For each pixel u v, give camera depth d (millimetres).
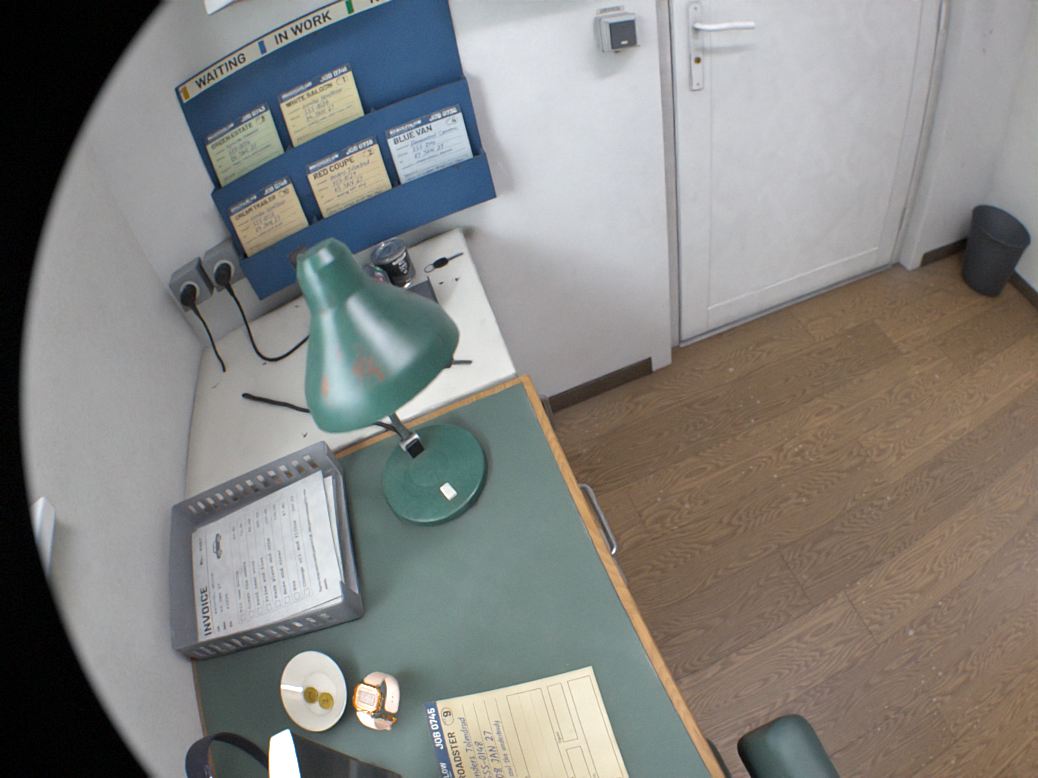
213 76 629
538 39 904
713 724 1141
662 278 1526
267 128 763
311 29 678
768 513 1472
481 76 916
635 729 531
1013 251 1696
